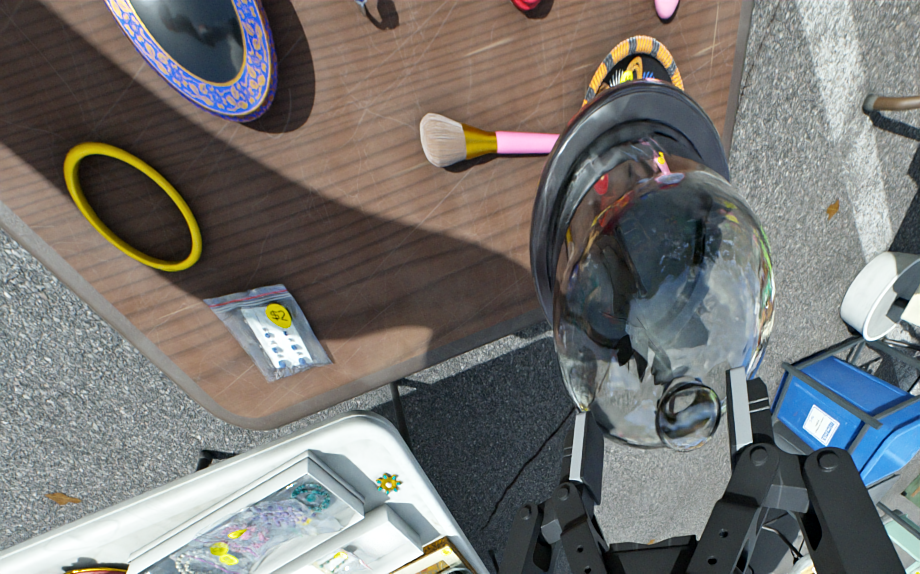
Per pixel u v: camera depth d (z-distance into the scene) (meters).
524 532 0.145
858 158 1.202
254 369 0.414
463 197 0.379
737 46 0.379
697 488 2.310
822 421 1.726
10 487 0.947
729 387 0.127
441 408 1.255
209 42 0.244
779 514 3.166
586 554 0.122
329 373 0.446
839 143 1.144
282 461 0.500
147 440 0.990
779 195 1.187
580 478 0.144
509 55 0.324
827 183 1.222
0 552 0.477
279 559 0.576
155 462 1.035
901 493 4.148
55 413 0.879
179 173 0.300
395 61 0.302
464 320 0.463
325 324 0.410
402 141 0.335
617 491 1.998
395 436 0.548
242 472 0.491
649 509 2.264
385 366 0.465
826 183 1.220
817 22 0.915
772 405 1.982
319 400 0.463
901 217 1.438
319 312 0.400
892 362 2.153
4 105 0.252
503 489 1.648
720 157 0.182
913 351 2.157
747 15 0.365
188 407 0.973
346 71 0.296
